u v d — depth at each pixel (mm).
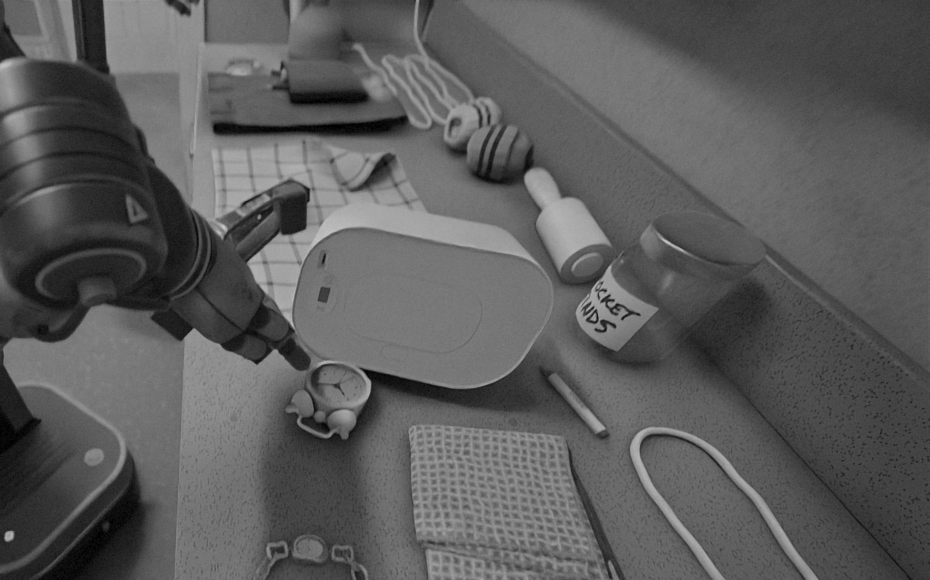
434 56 1015
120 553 1274
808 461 384
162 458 1460
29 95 165
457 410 420
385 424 410
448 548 328
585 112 608
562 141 649
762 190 427
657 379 443
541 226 562
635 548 342
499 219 614
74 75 171
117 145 179
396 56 1014
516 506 343
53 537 1033
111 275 197
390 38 1123
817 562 336
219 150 730
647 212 523
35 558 1009
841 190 373
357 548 342
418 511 344
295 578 328
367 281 370
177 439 1504
